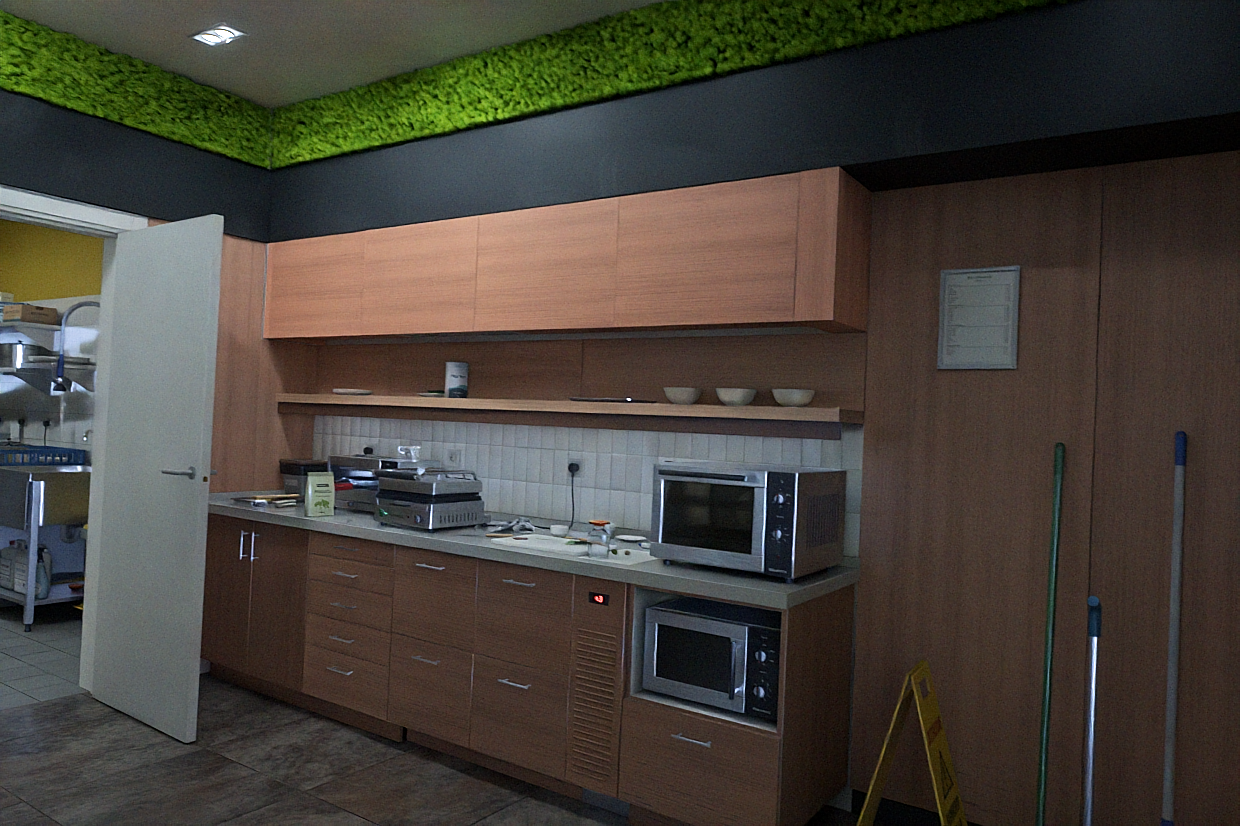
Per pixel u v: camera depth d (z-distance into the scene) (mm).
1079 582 2573
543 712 2909
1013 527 2680
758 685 2528
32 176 3474
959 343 2786
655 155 3084
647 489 3442
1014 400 2693
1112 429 2541
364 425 4407
